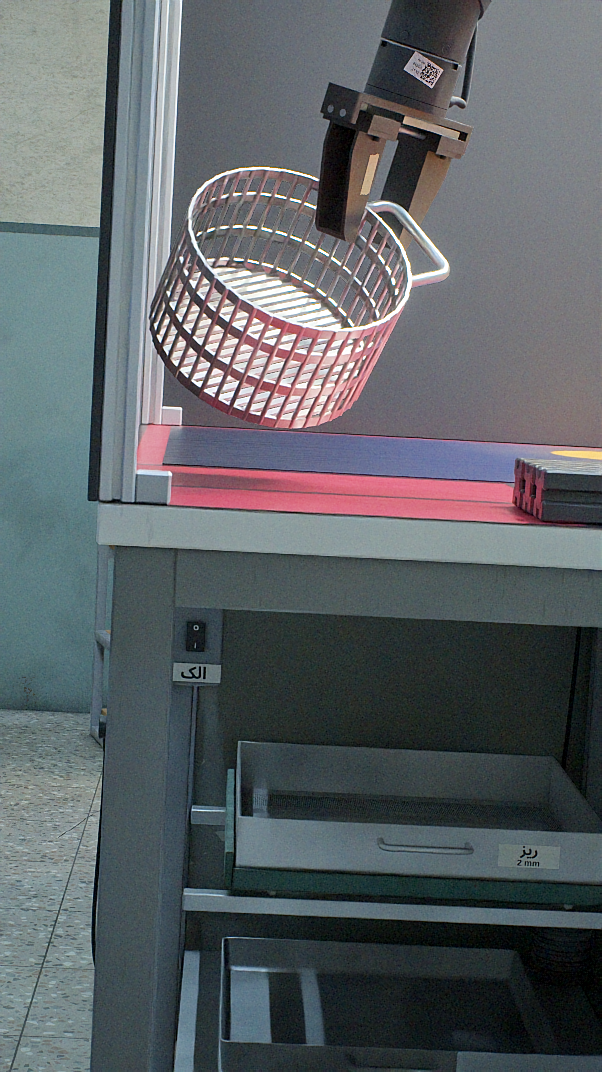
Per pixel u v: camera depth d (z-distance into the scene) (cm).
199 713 280.6
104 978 115.8
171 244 198.6
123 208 110.1
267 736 281.3
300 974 269.8
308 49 197.3
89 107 491.7
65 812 404.9
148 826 114.9
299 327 124.2
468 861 228.5
